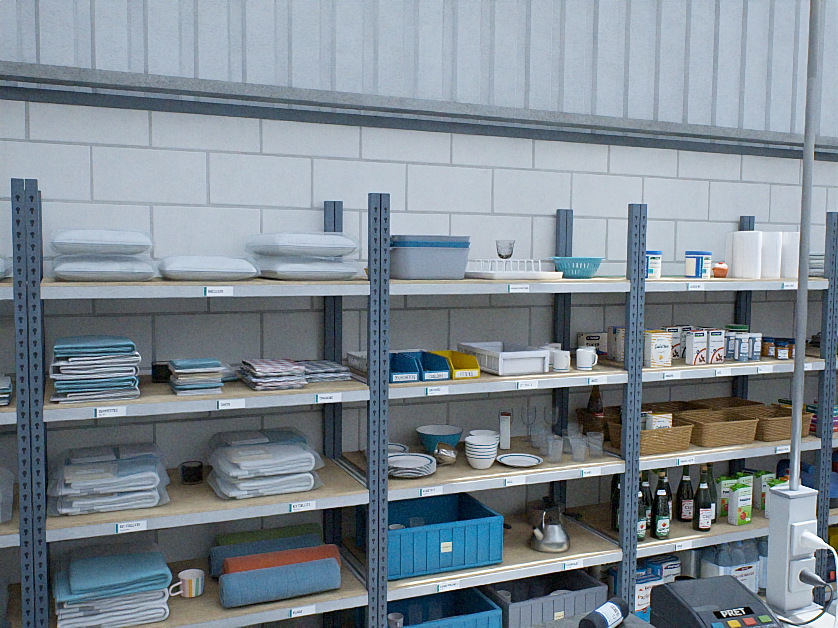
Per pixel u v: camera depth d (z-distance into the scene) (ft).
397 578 10.763
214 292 9.335
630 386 11.800
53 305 10.540
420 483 10.602
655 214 14.287
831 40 15.889
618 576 12.072
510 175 13.080
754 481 13.964
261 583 9.911
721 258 14.959
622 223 14.022
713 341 12.615
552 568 11.488
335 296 11.856
